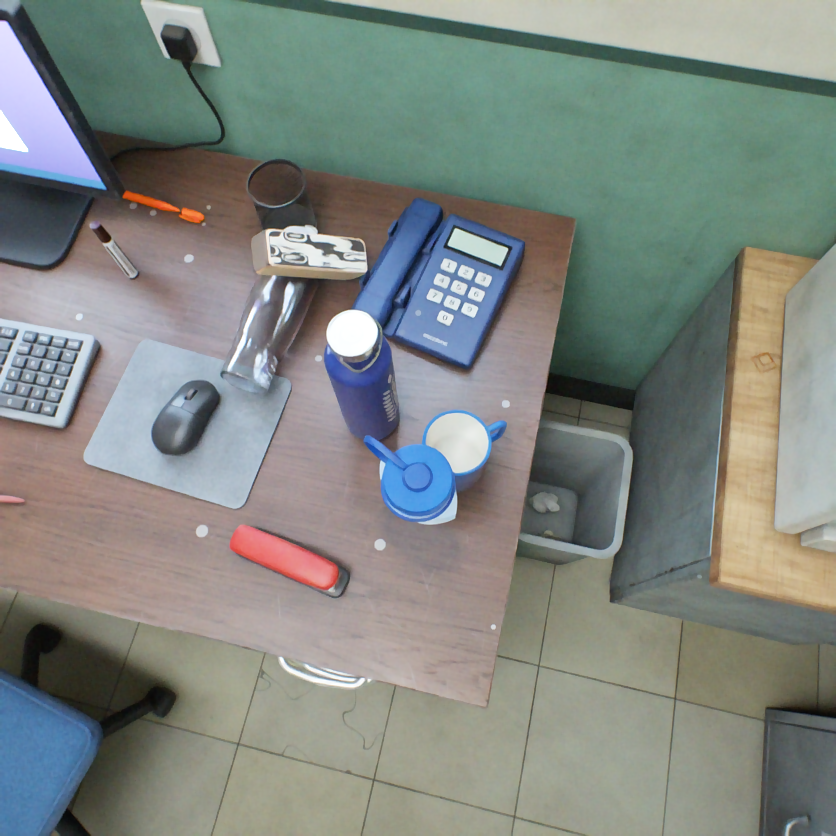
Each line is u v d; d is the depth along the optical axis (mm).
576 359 1486
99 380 916
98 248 990
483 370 916
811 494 780
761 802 1366
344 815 1371
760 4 680
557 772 1394
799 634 1209
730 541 862
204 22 850
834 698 1438
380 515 848
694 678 1455
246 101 974
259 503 854
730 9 691
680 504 1056
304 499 856
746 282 994
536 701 1442
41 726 1013
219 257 983
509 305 951
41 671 1472
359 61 860
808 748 1244
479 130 923
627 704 1438
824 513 751
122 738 1424
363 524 844
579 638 1486
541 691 1449
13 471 872
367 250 985
